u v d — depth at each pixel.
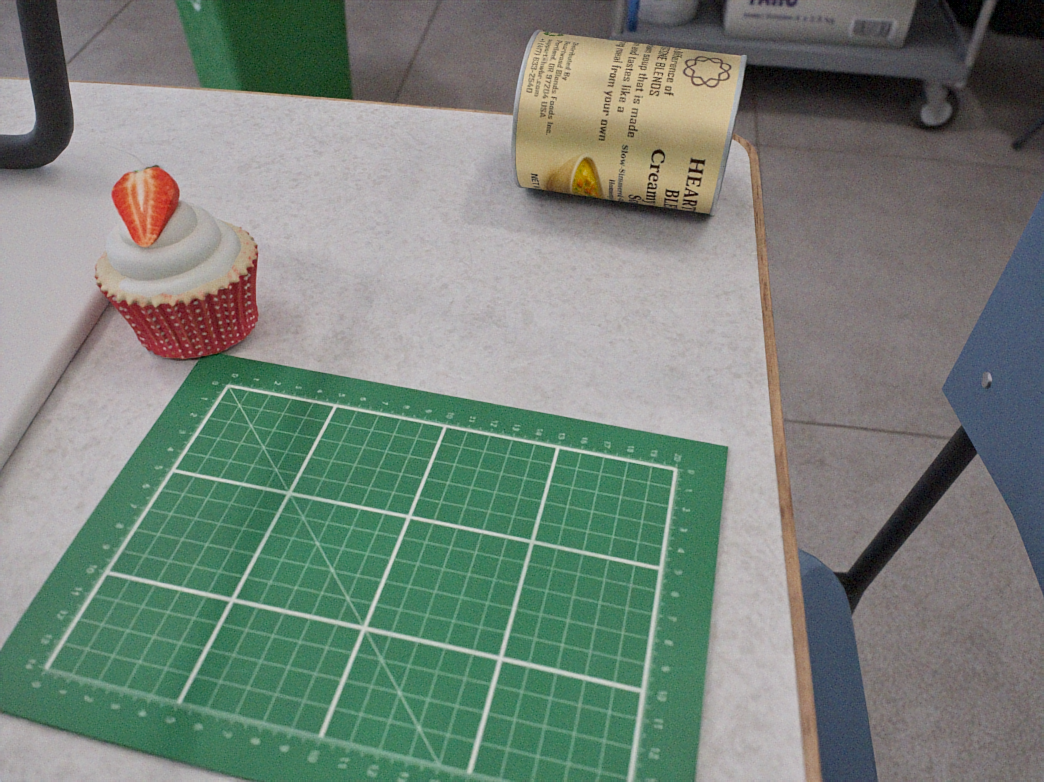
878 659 1.125
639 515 0.354
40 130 0.466
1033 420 0.492
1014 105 2.079
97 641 0.314
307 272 0.458
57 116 0.460
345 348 0.421
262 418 0.386
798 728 0.300
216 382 0.400
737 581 0.338
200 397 0.394
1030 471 0.497
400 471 0.367
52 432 0.383
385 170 0.523
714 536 0.348
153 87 0.582
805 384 1.449
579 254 0.473
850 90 2.104
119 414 0.390
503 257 0.470
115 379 0.404
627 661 0.312
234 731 0.293
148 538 0.344
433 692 0.303
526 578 0.334
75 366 0.410
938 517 1.274
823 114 2.027
